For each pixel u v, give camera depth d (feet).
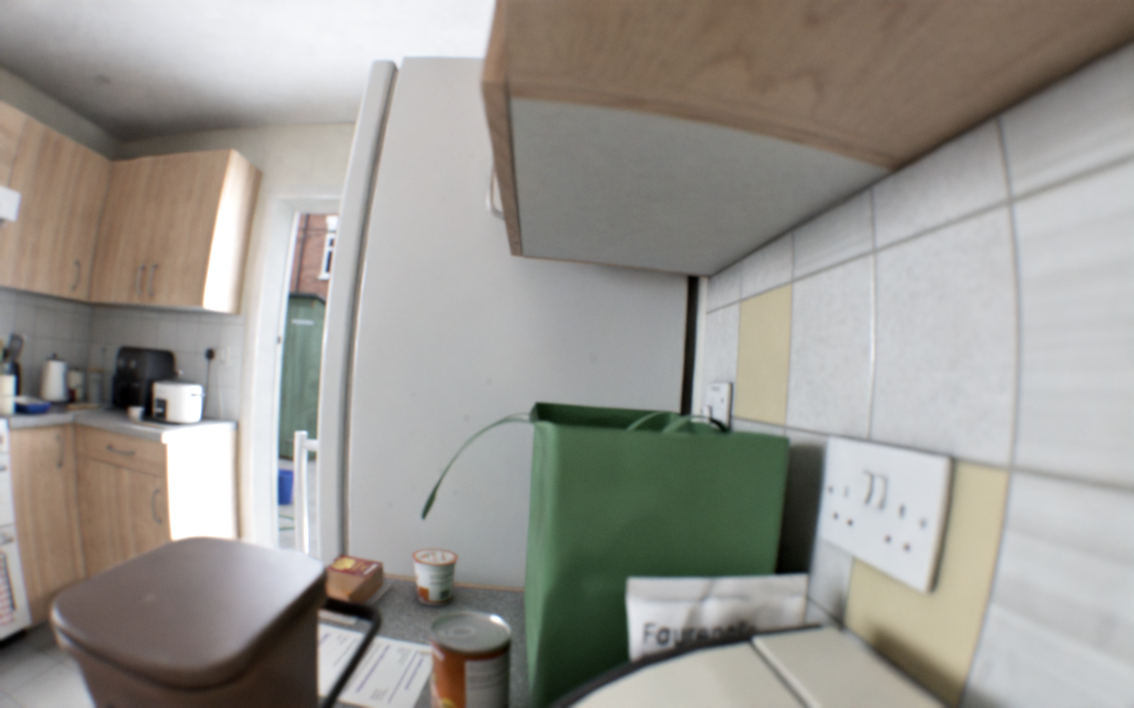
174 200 6.011
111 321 6.755
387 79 2.680
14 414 3.806
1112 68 0.441
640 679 0.894
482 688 1.274
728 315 2.345
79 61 3.981
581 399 2.760
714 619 1.101
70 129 5.206
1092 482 0.536
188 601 0.762
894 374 1.127
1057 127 0.595
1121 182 0.474
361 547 2.610
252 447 7.100
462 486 2.682
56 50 3.526
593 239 2.162
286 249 7.807
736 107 0.987
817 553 1.390
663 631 1.090
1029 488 0.673
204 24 4.215
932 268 0.993
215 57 4.952
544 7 0.719
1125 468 0.471
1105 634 0.438
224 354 6.904
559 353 2.753
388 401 2.649
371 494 2.625
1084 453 0.559
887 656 0.979
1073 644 0.495
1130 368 0.478
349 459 2.654
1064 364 0.619
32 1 2.477
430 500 1.654
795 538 1.537
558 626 1.262
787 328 1.741
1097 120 0.501
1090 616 0.478
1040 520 0.634
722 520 1.348
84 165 5.126
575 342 2.763
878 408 1.183
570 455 1.284
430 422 2.671
